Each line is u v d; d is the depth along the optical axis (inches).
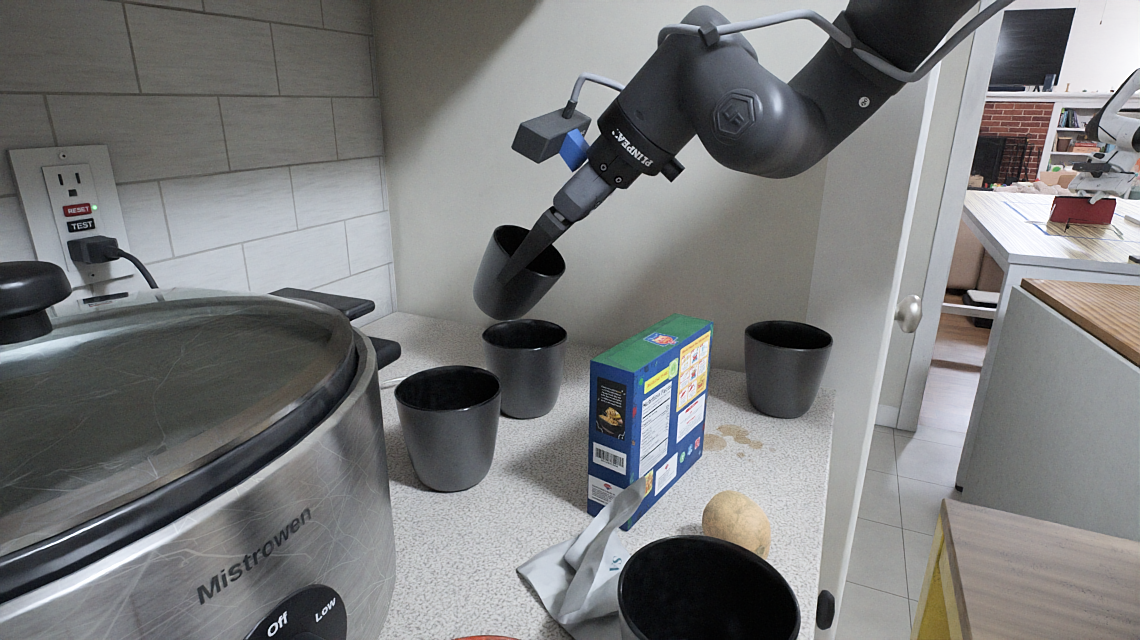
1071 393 52.11
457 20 30.02
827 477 20.83
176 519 8.63
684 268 28.96
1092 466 48.28
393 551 14.93
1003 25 288.22
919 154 27.22
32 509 7.54
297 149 28.36
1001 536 20.07
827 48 20.58
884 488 81.17
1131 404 44.36
